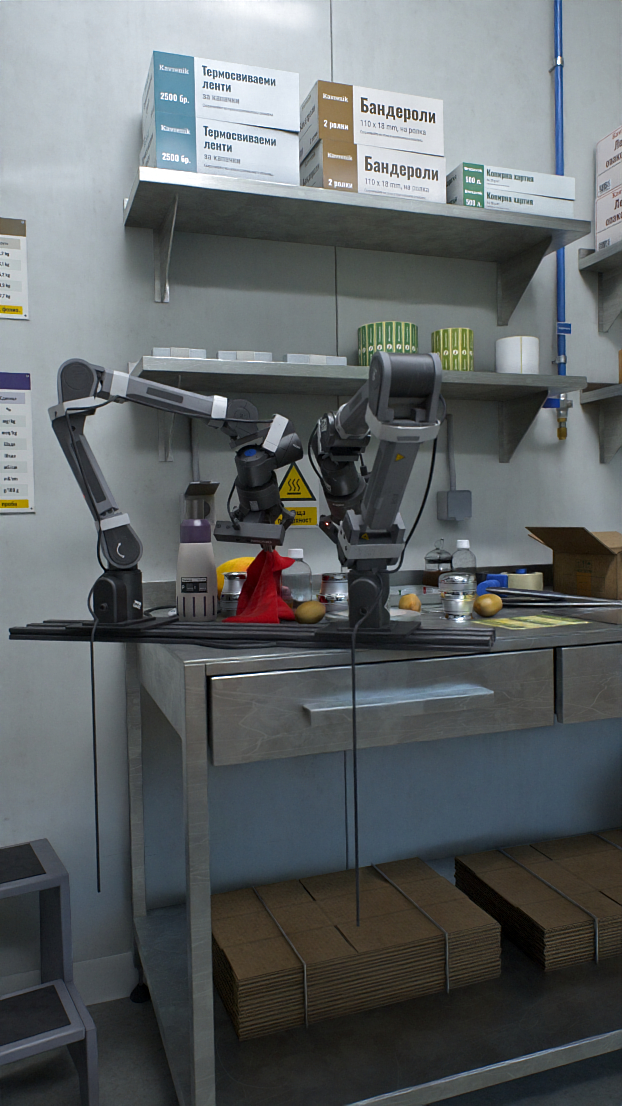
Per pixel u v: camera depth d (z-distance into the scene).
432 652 1.263
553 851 1.934
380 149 1.796
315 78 1.963
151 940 1.729
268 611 1.496
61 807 1.808
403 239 1.944
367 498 1.176
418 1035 1.395
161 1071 1.600
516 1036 1.387
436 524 2.099
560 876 1.800
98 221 1.804
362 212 1.767
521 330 2.169
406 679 1.249
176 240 1.862
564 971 1.581
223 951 1.481
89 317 1.803
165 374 1.660
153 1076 1.586
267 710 1.177
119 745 1.847
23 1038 1.393
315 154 1.788
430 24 2.060
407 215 1.790
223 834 1.932
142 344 1.842
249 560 1.756
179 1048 1.373
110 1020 1.767
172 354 1.681
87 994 1.830
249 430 1.402
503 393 2.014
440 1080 1.286
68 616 1.803
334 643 1.216
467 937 1.536
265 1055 1.351
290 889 1.715
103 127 1.803
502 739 2.180
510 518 2.172
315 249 1.973
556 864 1.862
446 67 2.078
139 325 1.839
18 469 1.758
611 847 1.950
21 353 1.758
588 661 1.360
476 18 2.103
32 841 1.745
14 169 1.745
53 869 1.602
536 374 1.909
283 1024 1.414
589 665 1.361
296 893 1.697
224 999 1.475
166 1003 1.502
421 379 1.063
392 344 1.842
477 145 2.112
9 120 1.739
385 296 2.037
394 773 2.077
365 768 2.050
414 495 2.077
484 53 2.113
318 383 1.809
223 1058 1.346
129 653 1.812
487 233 1.915
